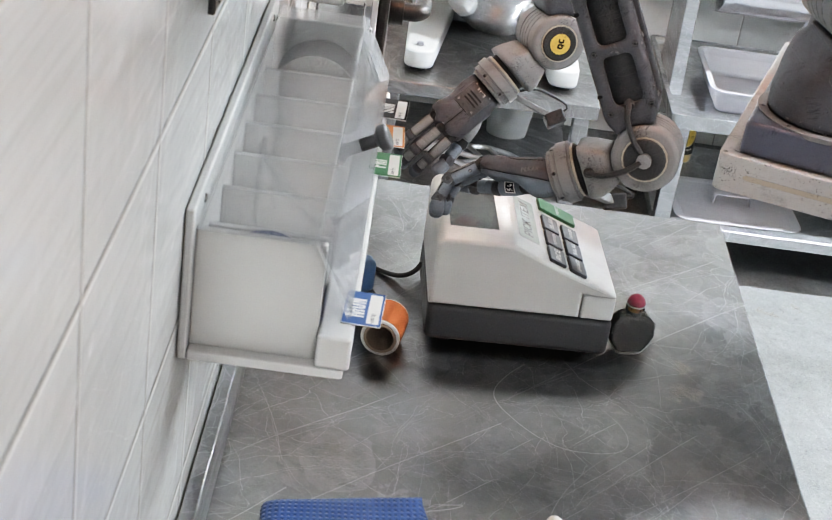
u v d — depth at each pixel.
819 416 3.370
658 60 3.933
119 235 0.815
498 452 1.534
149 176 0.889
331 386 1.602
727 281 1.927
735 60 3.939
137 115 0.821
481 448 1.536
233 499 1.415
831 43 1.654
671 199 3.740
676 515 1.478
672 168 1.544
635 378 1.693
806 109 1.662
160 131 0.908
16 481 0.647
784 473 1.565
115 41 0.731
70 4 0.625
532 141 4.124
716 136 4.351
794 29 4.190
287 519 1.379
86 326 0.757
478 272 1.659
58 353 0.697
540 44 1.869
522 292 1.672
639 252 1.969
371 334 1.679
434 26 3.831
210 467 1.357
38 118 0.597
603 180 1.569
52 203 0.642
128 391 0.922
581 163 1.571
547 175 1.590
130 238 0.852
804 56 1.684
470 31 4.010
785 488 1.542
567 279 1.665
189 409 1.269
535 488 1.488
